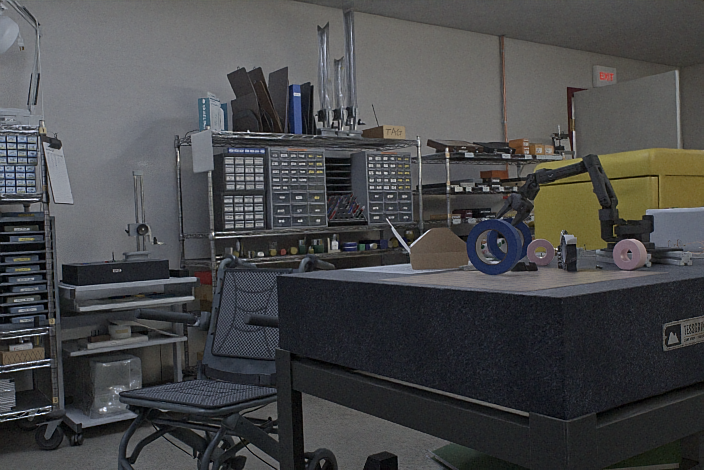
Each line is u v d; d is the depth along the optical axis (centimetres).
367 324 153.2
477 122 578.3
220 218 383.6
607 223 176.6
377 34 518.7
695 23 580.0
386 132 446.0
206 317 266.7
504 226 154.4
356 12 507.7
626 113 603.2
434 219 474.1
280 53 470.8
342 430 339.8
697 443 223.8
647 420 123.7
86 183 397.2
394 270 184.3
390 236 524.3
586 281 133.9
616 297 119.3
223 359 259.8
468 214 472.3
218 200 384.6
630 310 121.6
